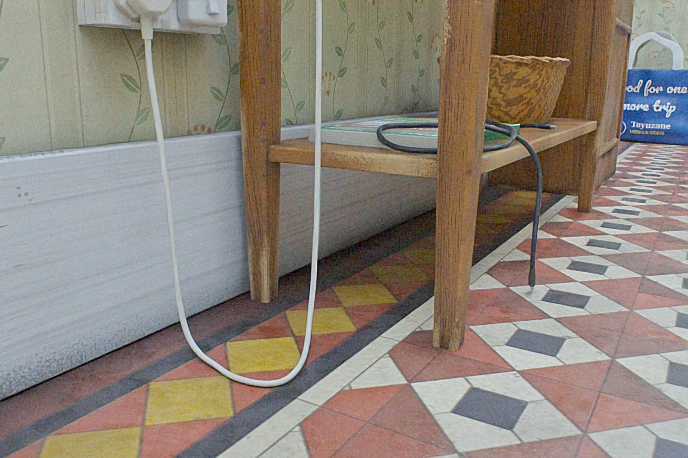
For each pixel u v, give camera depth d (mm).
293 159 658
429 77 1179
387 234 1038
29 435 445
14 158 474
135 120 592
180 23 579
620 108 1652
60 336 529
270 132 672
